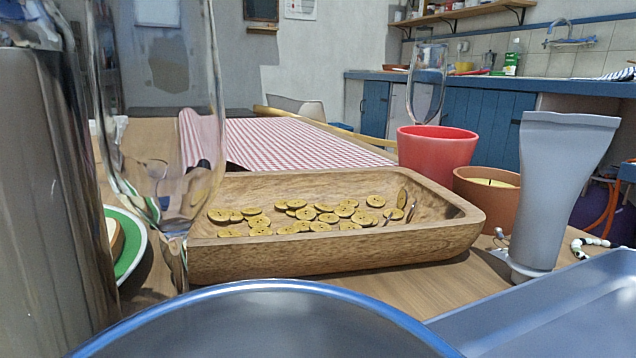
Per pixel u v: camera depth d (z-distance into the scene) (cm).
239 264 25.4
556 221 25.2
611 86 120.4
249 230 34.6
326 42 302.0
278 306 16.3
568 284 25.9
